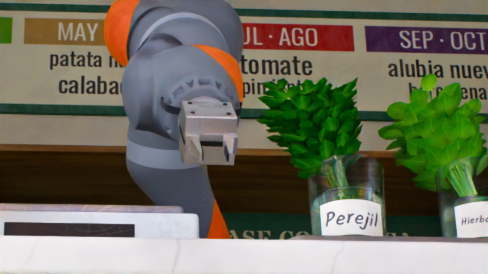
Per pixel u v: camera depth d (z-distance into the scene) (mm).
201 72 1768
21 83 3832
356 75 3904
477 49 3963
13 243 1317
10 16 3918
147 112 1815
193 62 1799
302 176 1499
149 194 2287
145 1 2158
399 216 3721
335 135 1476
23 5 3936
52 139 3781
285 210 3687
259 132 3826
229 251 1327
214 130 1659
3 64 3853
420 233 3703
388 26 3978
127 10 2140
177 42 1959
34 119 3803
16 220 1475
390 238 1387
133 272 1314
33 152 3366
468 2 4042
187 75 1766
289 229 3686
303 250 1332
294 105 1487
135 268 1314
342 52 3933
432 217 3725
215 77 1762
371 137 3840
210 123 1656
